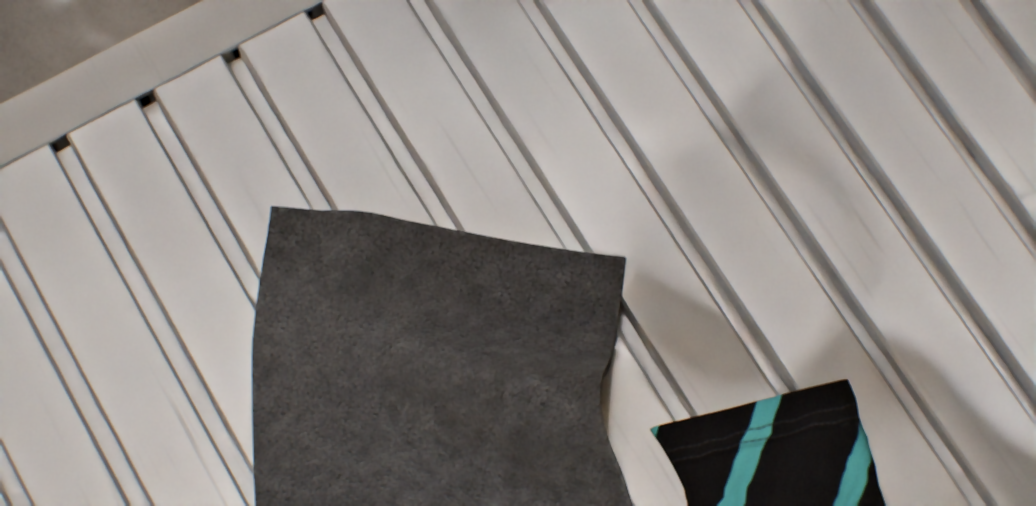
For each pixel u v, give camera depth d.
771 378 0.931
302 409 0.907
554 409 0.875
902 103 0.964
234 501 0.902
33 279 0.941
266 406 0.910
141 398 0.920
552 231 0.945
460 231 0.941
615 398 0.916
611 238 0.943
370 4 0.988
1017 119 0.961
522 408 0.880
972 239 0.940
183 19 0.990
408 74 0.974
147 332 0.931
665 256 0.939
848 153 0.969
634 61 0.975
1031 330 0.924
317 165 0.958
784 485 0.895
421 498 0.881
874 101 0.965
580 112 0.966
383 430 0.906
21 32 1.841
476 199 0.951
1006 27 0.977
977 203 0.946
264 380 0.916
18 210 0.953
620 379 0.919
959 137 0.971
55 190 0.956
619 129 0.971
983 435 0.907
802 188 0.950
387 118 0.979
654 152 0.958
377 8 0.987
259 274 0.941
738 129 0.962
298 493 0.882
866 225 0.943
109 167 0.960
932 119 0.961
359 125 0.965
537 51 0.977
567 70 0.987
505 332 0.919
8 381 0.924
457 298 0.929
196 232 0.948
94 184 0.958
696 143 0.959
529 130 0.963
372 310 0.927
